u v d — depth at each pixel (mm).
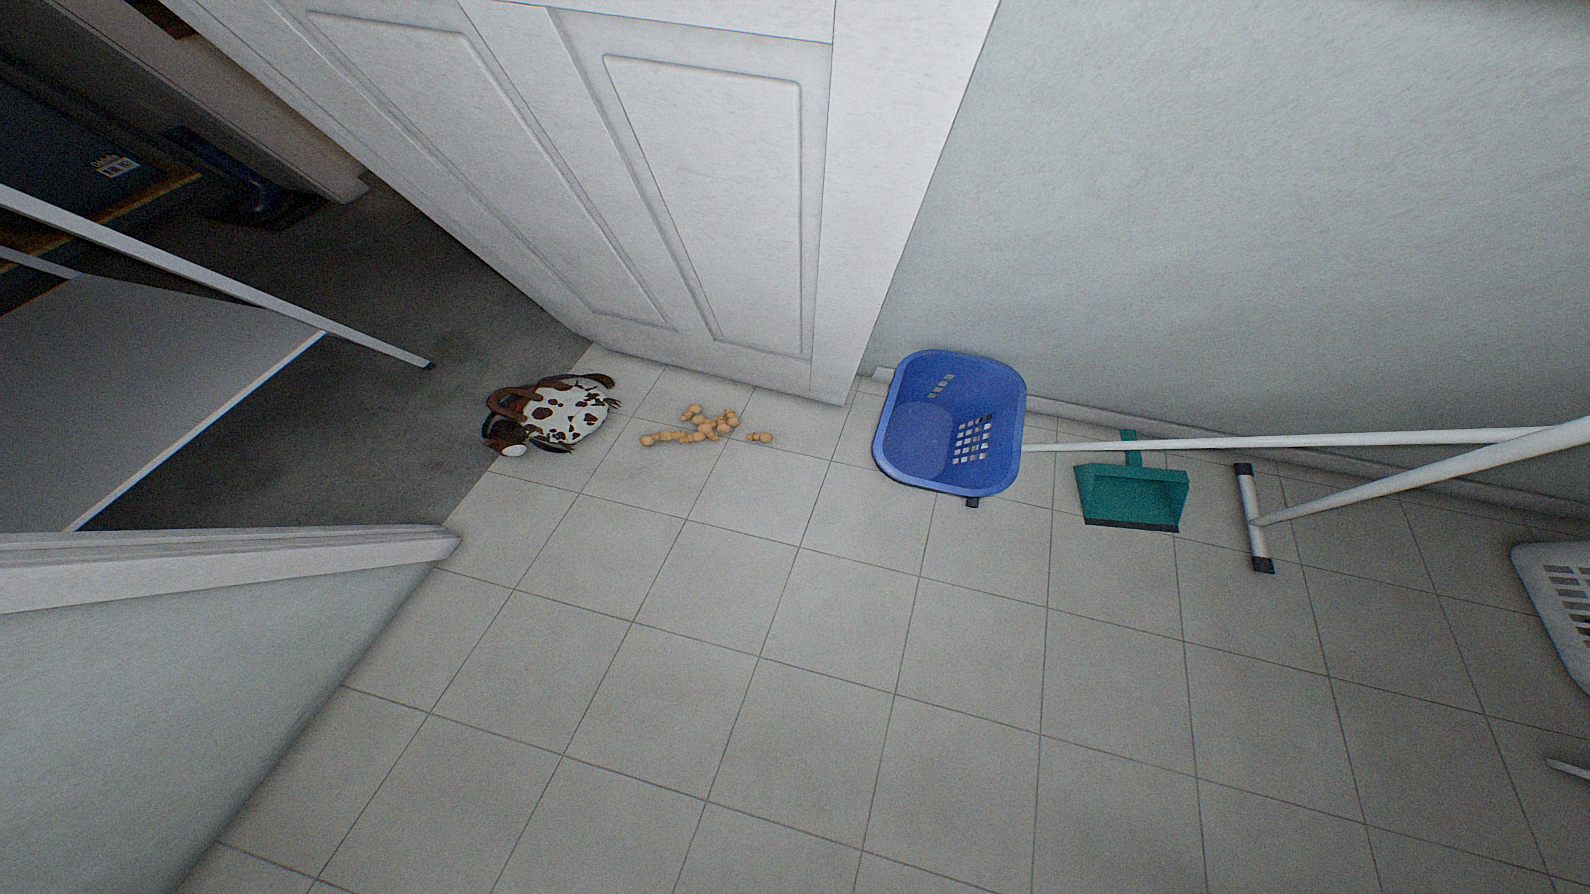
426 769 637
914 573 797
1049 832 612
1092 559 816
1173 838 611
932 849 601
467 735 659
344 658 682
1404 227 371
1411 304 449
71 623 399
